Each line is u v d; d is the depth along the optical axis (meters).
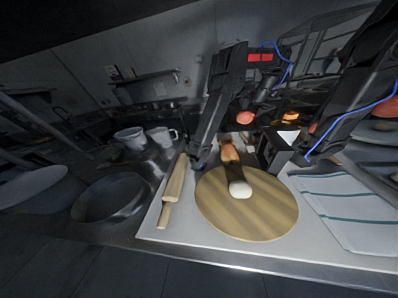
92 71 1.923
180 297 0.649
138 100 2.241
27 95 1.504
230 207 0.270
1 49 0.261
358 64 0.199
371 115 1.535
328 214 0.251
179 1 0.206
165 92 2.060
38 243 1.023
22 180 0.392
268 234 0.216
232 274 0.694
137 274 0.756
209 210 0.271
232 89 0.280
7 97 0.413
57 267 0.853
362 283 0.188
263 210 0.253
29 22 0.193
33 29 0.212
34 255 0.945
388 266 0.183
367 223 0.226
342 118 0.241
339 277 0.197
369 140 0.407
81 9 0.185
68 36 0.255
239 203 0.275
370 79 0.185
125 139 0.614
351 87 0.209
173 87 1.984
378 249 0.197
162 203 0.342
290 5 1.214
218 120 0.337
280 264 0.220
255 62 0.296
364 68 0.182
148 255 0.833
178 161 0.437
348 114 0.232
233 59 0.248
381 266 0.184
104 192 0.436
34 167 0.464
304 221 0.251
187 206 0.322
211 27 1.396
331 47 1.419
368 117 1.427
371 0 1.142
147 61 1.732
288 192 0.280
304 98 1.635
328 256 0.202
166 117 1.775
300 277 0.203
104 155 0.727
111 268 0.802
